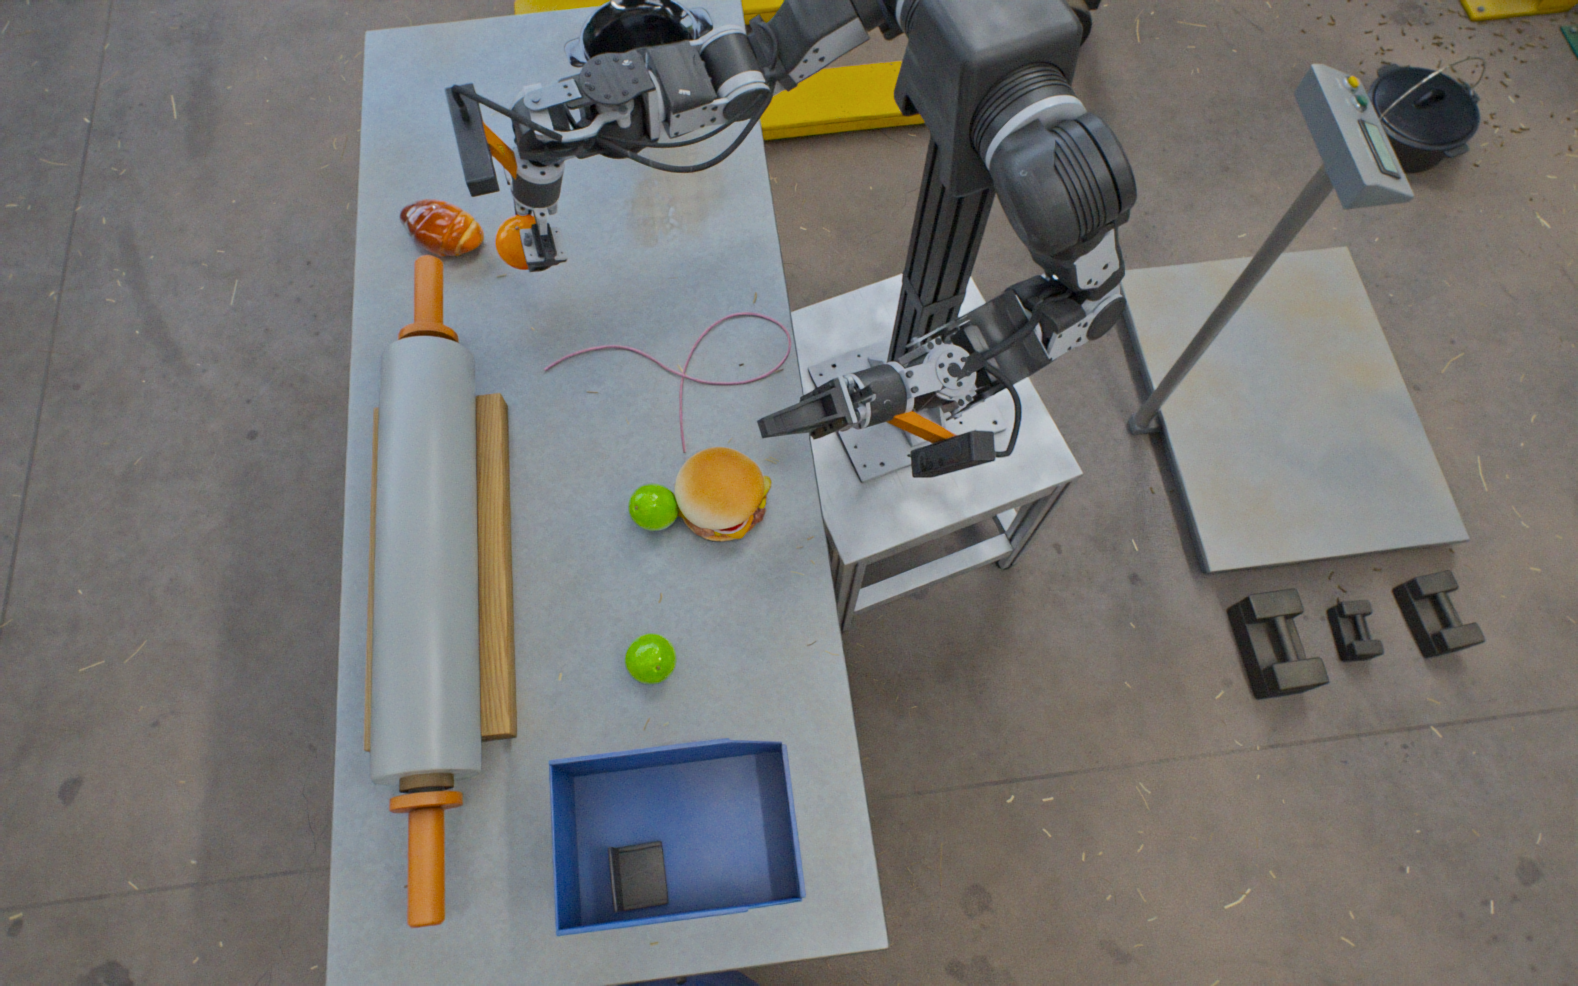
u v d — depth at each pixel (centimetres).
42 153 242.9
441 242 123.6
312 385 216.4
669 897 97.4
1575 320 215.8
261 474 208.6
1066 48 87.4
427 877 91.6
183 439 212.1
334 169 238.9
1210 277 213.1
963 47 85.7
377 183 132.0
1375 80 229.0
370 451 116.9
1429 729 183.6
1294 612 181.7
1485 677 187.0
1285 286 211.9
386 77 139.0
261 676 192.2
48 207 236.5
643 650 101.5
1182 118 239.3
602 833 99.8
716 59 103.9
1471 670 187.5
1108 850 176.9
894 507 151.7
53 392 217.2
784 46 103.6
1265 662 183.0
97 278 228.4
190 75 251.5
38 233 233.7
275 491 207.0
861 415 93.3
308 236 231.5
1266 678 180.8
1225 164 233.8
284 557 201.4
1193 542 196.7
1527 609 191.7
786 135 234.1
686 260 126.2
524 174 105.2
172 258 230.1
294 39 255.4
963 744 184.5
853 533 150.2
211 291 226.3
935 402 98.5
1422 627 186.8
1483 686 186.3
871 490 152.8
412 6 258.9
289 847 180.1
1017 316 101.3
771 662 106.4
